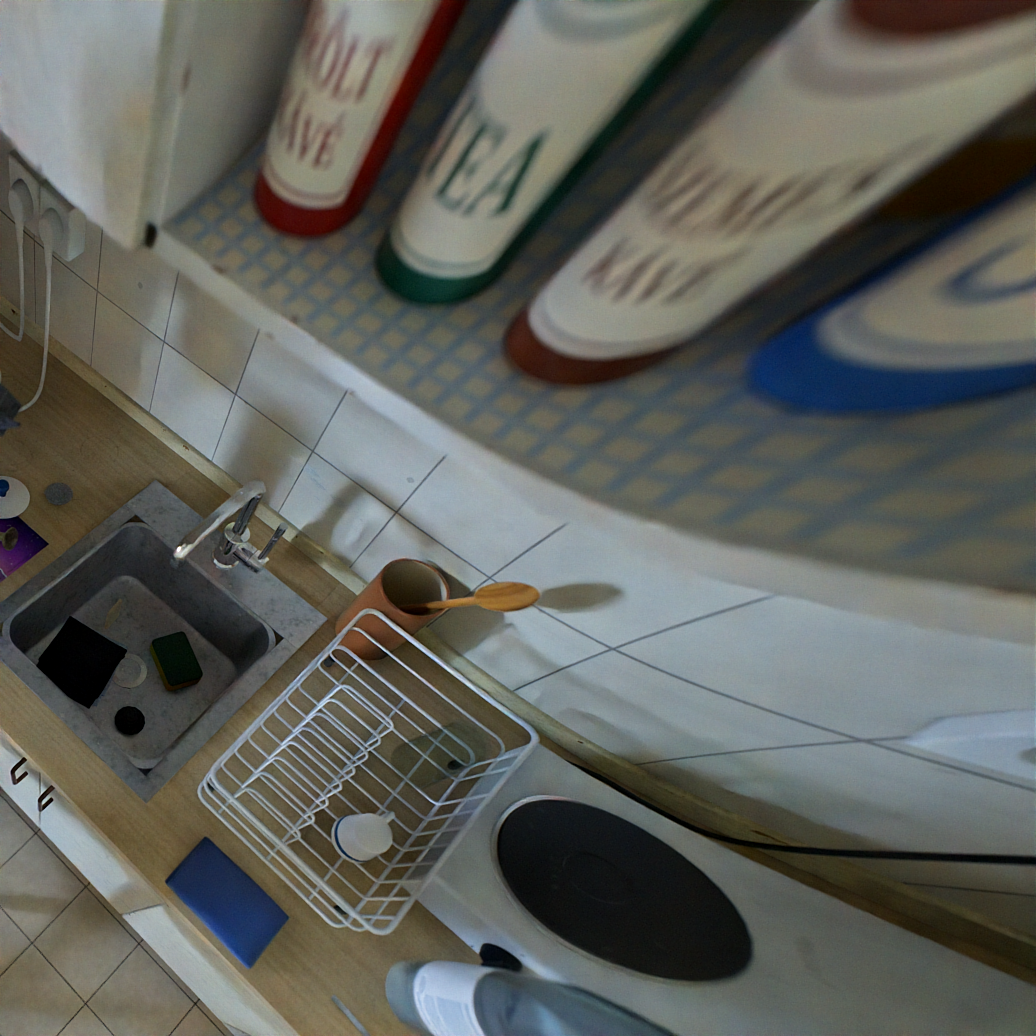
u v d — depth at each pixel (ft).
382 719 2.950
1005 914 2.743
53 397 3.730
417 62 1.515
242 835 2.703
